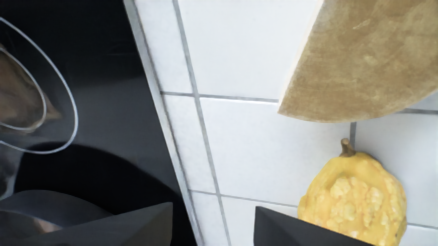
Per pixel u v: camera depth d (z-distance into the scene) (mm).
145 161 339
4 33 296
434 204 279
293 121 272
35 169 402
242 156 308
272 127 281
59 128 348
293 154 290
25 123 359
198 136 309
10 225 493
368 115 219
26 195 405
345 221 230
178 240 403
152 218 92
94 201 406
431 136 246
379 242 228
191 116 298
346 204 231
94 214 391
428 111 237
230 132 296
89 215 387
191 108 293
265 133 286
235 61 256
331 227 233
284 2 222
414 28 180
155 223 94
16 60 310
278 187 317
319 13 188
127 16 253
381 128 254
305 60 207
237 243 384
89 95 310
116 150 342
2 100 346
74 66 295
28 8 274
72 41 280
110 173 366
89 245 69
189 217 373
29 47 297
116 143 336
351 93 212
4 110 354
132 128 318
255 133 289
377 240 228
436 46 183
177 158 327
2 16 286
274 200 328
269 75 255
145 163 341
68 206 389
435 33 179
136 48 267
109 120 321
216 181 338
